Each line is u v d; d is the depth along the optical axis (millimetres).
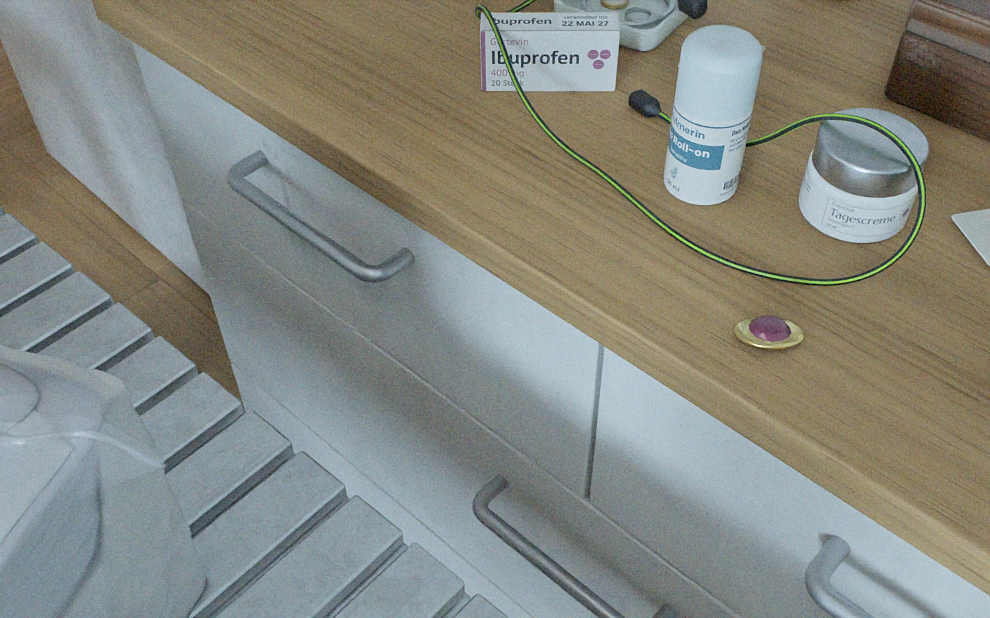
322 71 707
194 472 581
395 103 680
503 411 722
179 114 835
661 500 638
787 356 522
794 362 520
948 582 493
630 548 701
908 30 644
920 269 566
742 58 537
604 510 697
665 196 611
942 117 656
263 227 842
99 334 656
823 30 738
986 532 450
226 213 882
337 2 771
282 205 723
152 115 1420
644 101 658
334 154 655
